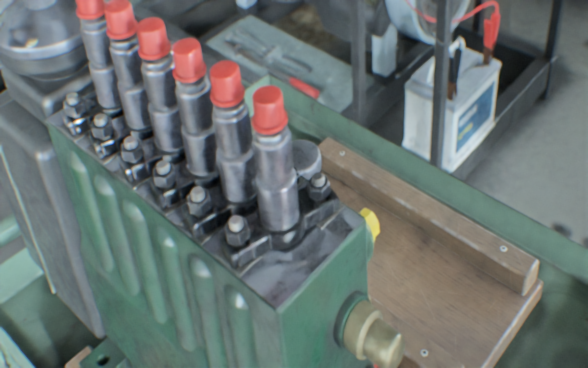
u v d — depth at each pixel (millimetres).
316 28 2755
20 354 620
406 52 2581
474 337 608
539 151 2122
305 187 396
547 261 694
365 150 829
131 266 476
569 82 2365
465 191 736
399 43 2630
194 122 391
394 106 2343
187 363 464
